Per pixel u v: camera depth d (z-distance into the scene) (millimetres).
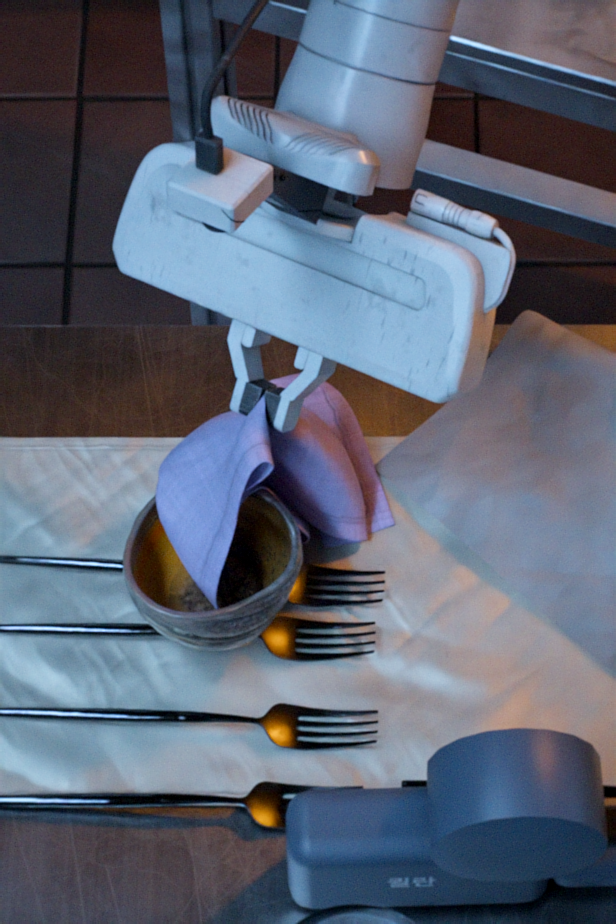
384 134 1225
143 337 1453
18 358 1447
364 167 1182
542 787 1178
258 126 1199
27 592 1372
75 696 1341
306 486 1348
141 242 1295
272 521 1331
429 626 1358
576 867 1226
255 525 1344
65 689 1343
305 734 1326
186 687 1343
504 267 1228
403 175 1244
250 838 1301
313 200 1225
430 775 1214
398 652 1351
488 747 1189
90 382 1438
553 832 1187
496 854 1209
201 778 1317
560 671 1344
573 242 2511
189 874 1292
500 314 2471
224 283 1278
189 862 1296
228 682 1344
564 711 1333
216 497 1292
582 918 1277
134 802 1300
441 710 1334
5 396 1435
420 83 1232
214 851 1298
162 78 2620
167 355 1447
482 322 1239
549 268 2497
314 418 1383
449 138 2576
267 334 1298
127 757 1323
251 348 1298
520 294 2482
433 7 1214
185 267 1287
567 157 2563
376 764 1319
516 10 1760
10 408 1431
